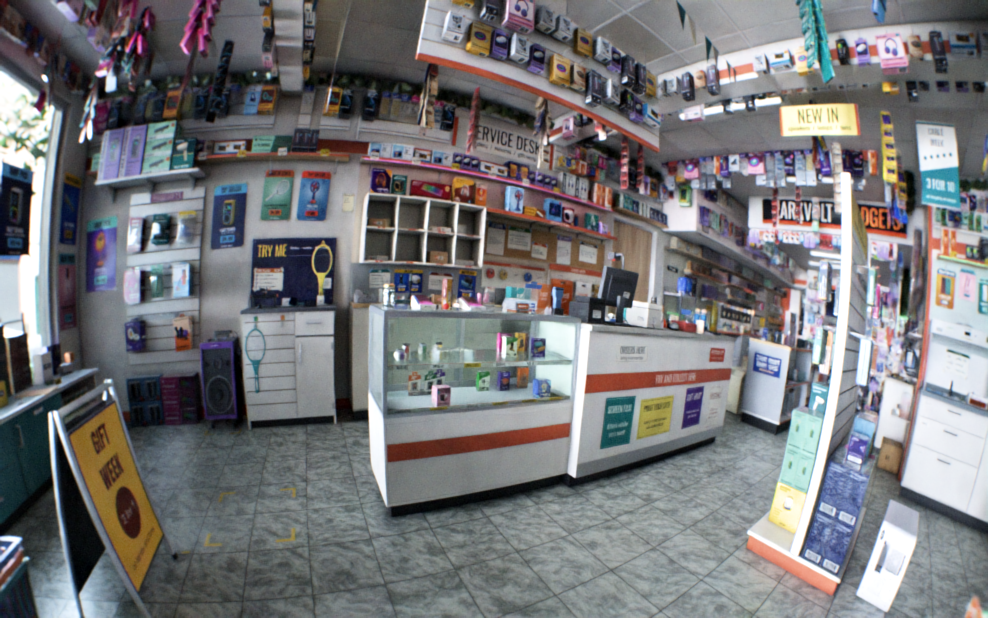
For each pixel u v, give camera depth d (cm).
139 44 88.8
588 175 439.2
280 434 265.8
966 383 173.5
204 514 147.3
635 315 268.0
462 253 382.5
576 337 231.7
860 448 131.9
